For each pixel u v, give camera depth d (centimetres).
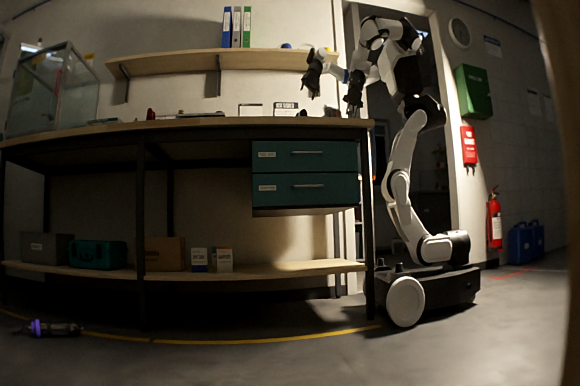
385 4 273.6
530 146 289.9
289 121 156.5
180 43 222.7
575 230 15.8
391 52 168.7
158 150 172.6
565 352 15.5
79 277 188.9
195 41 225.4
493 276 221.1
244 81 230.4
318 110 240.0
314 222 231.1
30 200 181.9
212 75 225.8
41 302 146.9
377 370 97.0
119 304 186.7
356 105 171.1
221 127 153.3
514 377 68.5
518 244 247.0
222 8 232.3
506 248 268.0
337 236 225.9
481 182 267.2
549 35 17.0
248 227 221.2
